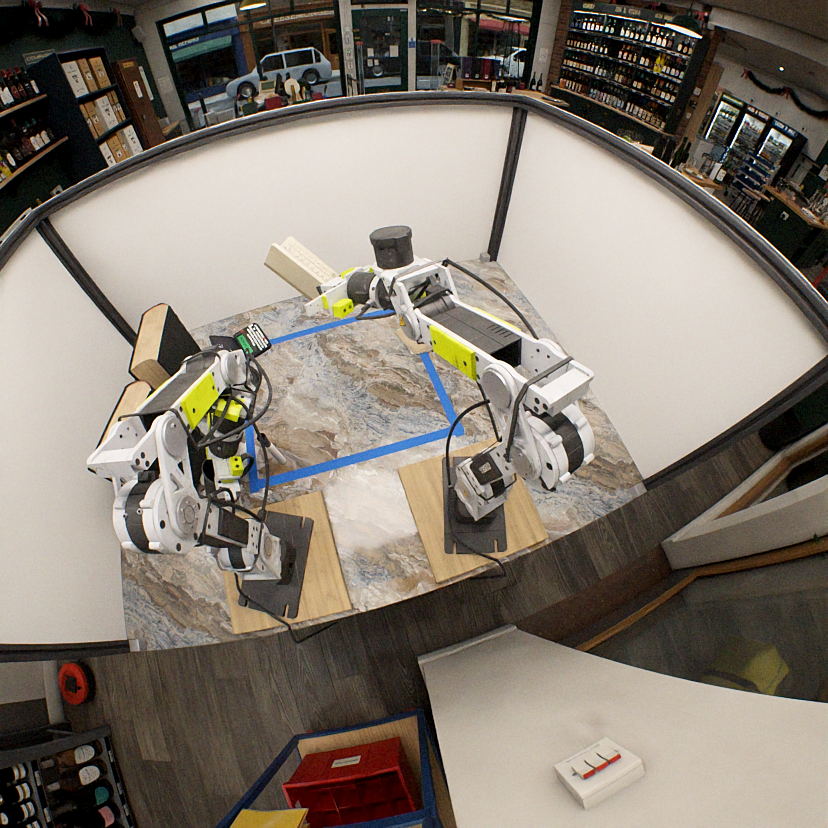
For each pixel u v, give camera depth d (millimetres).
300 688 1129
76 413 588
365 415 803
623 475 712
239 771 896
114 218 580
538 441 301
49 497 450
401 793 733
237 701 1074
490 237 1043
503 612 1298
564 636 1219
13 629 266
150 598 569
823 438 1152
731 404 436
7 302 397
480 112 662
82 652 367
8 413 387
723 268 382
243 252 822
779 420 1499
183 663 1137
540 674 644
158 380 642
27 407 438
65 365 572
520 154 763
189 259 770
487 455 414
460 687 747
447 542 628
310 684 1141
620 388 722
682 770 174
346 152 682
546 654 762
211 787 831
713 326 437
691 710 260
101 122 1750
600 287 688
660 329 558
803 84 2025
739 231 315
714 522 1170
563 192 680
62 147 1525
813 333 265
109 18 1544
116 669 1065
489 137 730
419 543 653
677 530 1425
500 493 528
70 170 1719
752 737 152
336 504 694
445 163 776
